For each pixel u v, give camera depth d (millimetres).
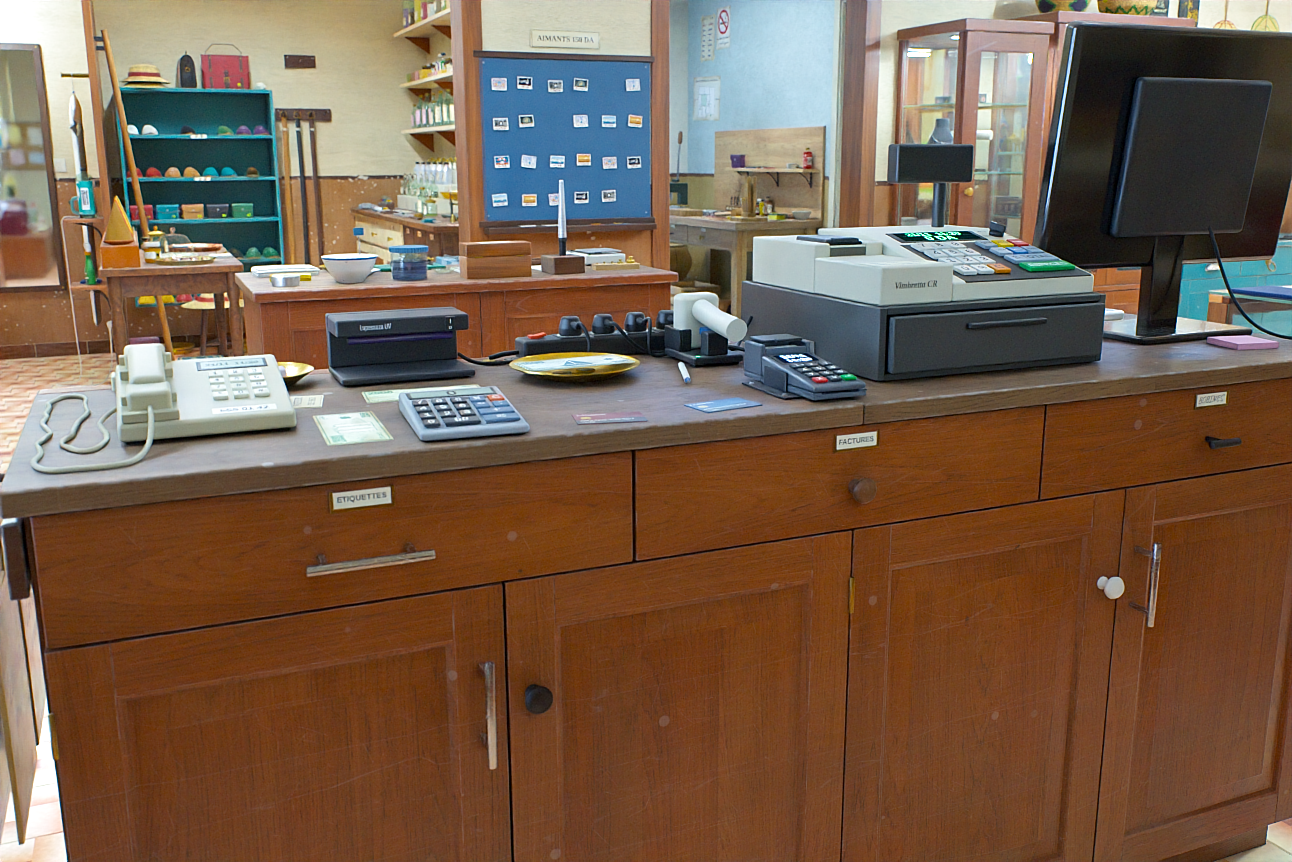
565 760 1446
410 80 7807
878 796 1655
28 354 7385
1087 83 1847
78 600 1171
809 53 6970
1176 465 1764
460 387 1601
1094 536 1725
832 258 1750
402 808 1362
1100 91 1863
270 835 1303
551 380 1636
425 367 1694
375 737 1331
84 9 6013
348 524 1267
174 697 1237
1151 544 1778
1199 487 1794
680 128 8544
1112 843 1877
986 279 1690
